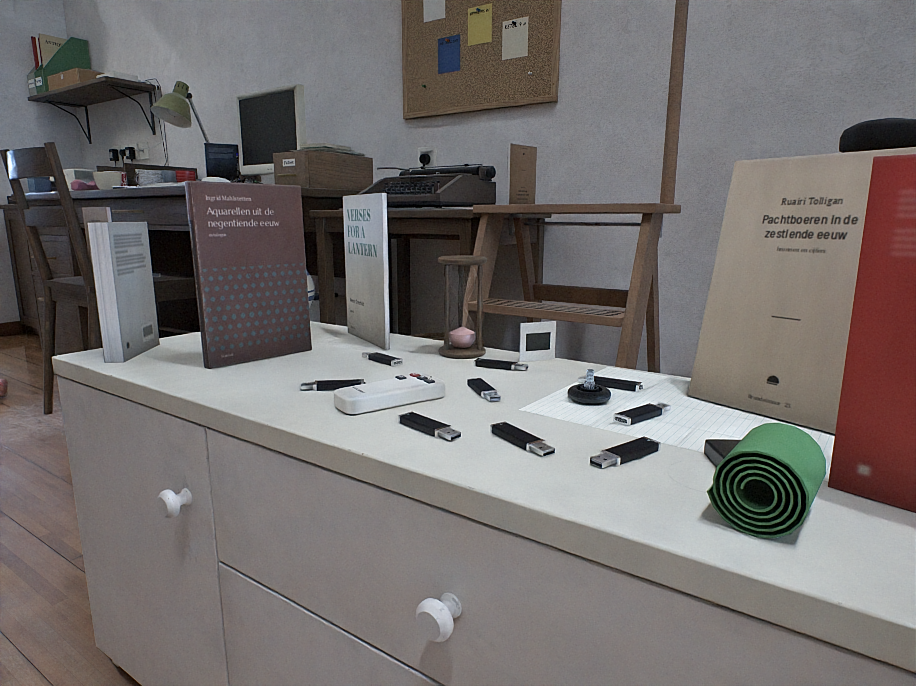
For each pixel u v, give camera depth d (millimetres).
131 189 1893
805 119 1425
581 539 358
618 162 1700
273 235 746
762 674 311
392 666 483
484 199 1763
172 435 627
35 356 2818
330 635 525
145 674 776
